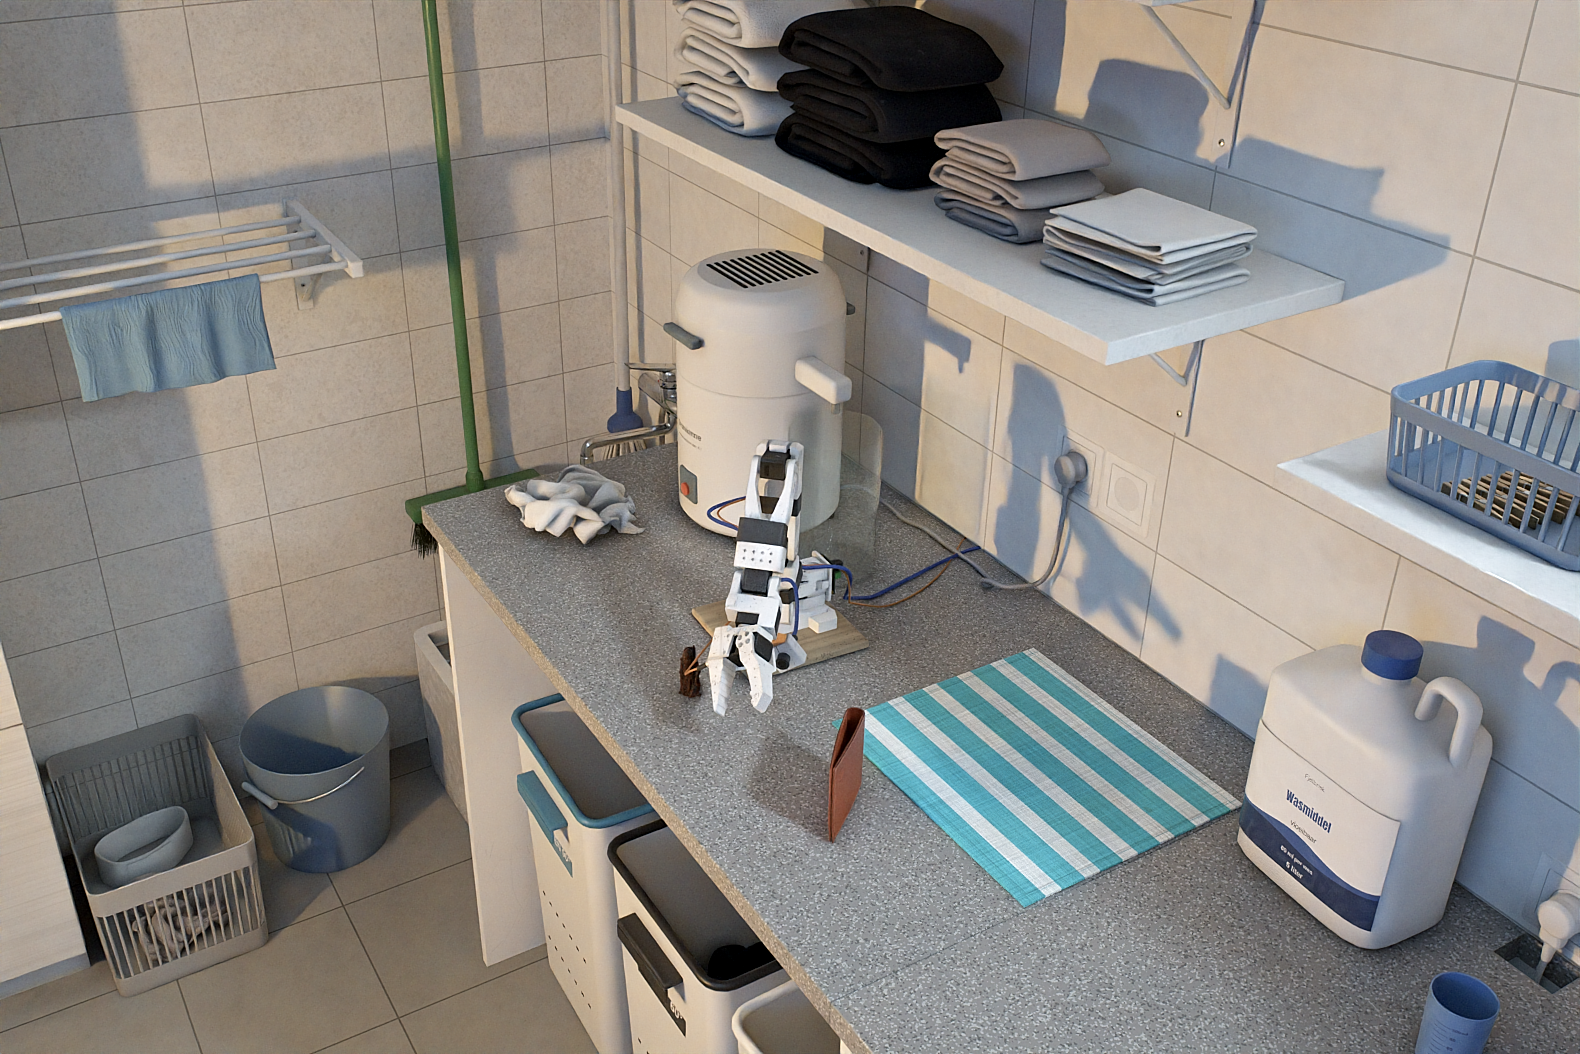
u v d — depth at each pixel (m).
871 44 1.627
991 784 1.608
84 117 2.315
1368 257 1.397
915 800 1.585
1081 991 1.358
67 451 2.516
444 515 2.134
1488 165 1.271
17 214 2.324
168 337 2.171
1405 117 1.328
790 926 1.429
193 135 2.408
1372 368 1.422
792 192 1.679
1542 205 1.238
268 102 2.446
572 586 1.966
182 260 2.481
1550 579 1.102
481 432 2.906
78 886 2.759
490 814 2.445
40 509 2.533
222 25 2.361
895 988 1.361
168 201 2.431
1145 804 1.579
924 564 2.014
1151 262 1.373
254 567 2.780
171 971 2.541
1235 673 1.681
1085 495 1.830
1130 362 1.707
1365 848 1.354
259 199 2.504
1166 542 1.727
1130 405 1.724
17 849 2.350
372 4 2.465
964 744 1.668
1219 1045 1.304
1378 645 1.350
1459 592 1.398
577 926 2.323
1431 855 1.357
